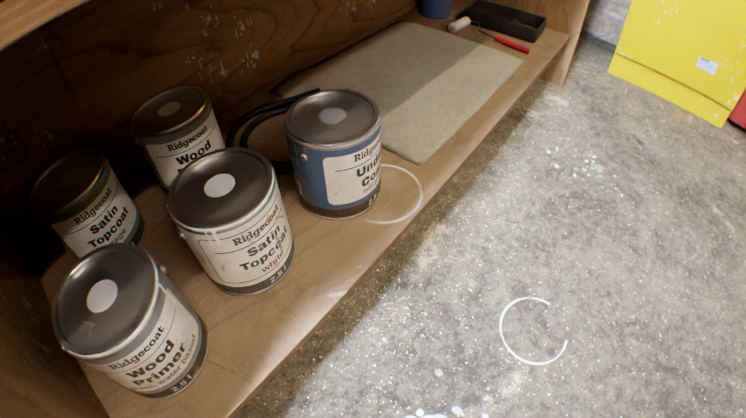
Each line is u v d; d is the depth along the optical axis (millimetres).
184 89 658
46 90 518
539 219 922
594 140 1142
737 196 963
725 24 975
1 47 101
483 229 906
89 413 366
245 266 498
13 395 234
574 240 874
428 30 1164
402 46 1084
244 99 917
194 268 584
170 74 726
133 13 591
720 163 1076
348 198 612
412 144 761
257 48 884
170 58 707
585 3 1100
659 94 1364
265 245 498
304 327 519
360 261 593
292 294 555
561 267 824
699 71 1161
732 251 818
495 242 879
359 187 605
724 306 710
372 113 580
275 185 486
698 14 1036
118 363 341
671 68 1244
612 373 646
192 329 451
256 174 493
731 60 1032
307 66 1021
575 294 775
